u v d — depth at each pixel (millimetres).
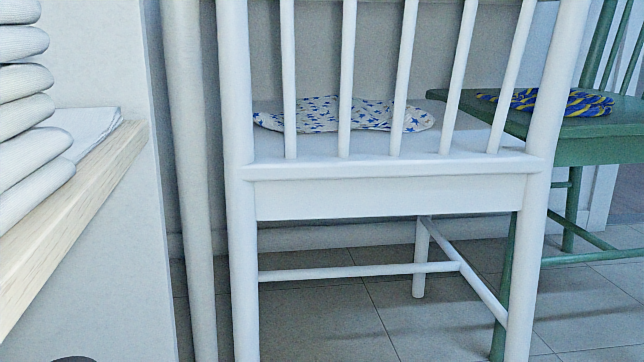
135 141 394
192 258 617
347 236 1336
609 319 1038
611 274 1223
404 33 508
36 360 508
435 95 1068
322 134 679
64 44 417
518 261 626
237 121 516
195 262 619
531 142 586
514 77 545
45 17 408
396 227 1353
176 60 535
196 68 547
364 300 1096
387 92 1236
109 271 490
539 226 605
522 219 612
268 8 1125
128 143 370
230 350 926
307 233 1313
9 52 219
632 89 1333
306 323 1011
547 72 550
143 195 471
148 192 471
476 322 1022
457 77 537
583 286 1166
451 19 1203
